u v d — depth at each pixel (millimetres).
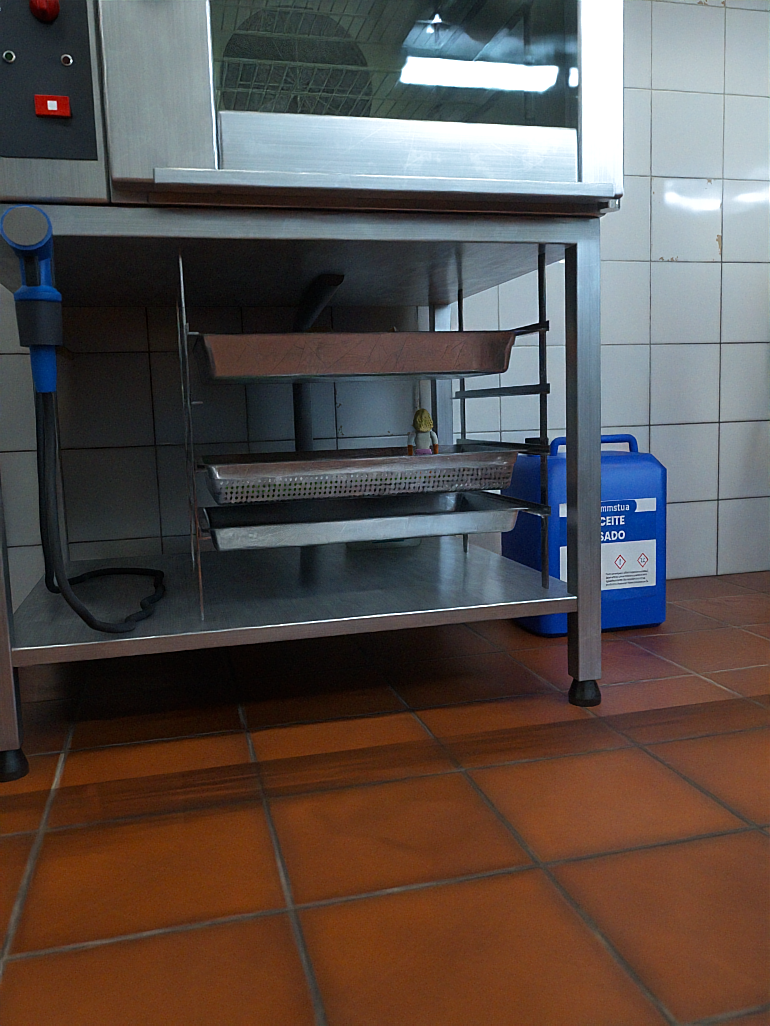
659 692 1391
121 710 1391
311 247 1206
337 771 1127
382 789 1069
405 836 950
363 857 908
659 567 1768
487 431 2085
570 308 1280
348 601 1338
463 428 1714
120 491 1886
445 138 1120
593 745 1185
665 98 2104
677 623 1817
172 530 1924
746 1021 651
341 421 1992
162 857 922
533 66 1267
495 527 1404
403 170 1111
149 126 1029
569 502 1324
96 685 1526
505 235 1222
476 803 1023
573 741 1201
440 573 1539
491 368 1377
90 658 1148
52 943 777
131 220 1095
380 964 732
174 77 1030
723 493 2271
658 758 1135
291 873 882
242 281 1494
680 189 2141
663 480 1750
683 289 2174
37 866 912
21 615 1316
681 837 928
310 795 1059
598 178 1179
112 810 1037
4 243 1110
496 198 1141
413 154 1112
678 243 2156
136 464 1888
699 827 948
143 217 1098
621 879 850
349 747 1206
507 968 721
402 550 1803
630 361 2160
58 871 901
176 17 1023
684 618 1856
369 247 1221
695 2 2095
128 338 1855
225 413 1924
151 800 1060
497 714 1316
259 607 1317
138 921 806
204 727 1303
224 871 890
